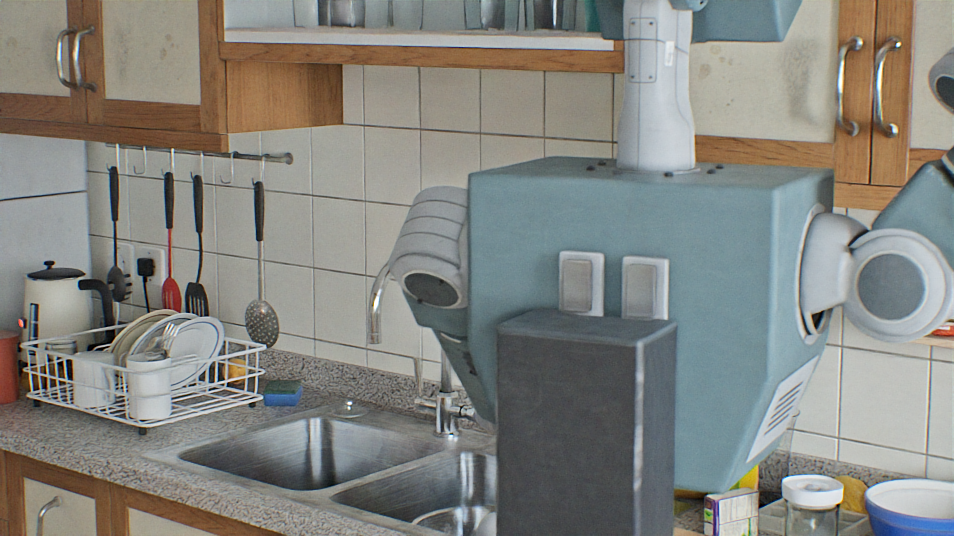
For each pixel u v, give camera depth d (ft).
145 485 9.076
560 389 4.385
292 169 10.949
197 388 10.001
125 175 12.141
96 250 12.474
